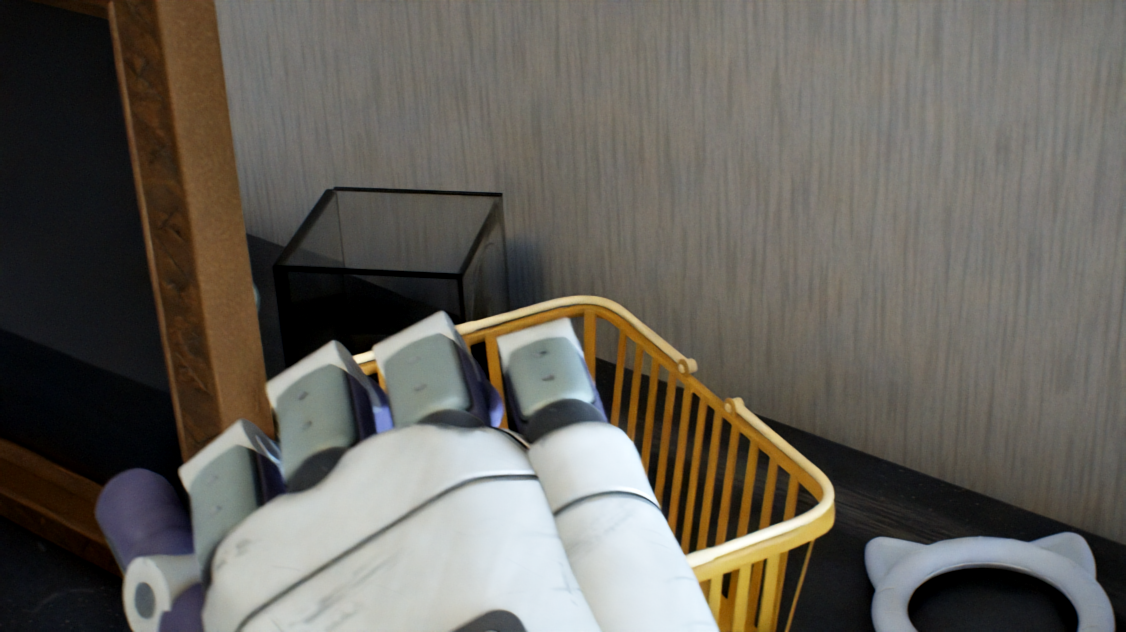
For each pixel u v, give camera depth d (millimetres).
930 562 662
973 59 660
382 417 369
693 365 649
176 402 608
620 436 302
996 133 667
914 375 739
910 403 747
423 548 289
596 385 803
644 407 785
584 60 780
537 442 302
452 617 281
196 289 579
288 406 339
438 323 346
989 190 680
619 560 286
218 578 303
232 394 603
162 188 565
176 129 551
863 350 751
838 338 757
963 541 669
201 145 561
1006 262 688
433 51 836
